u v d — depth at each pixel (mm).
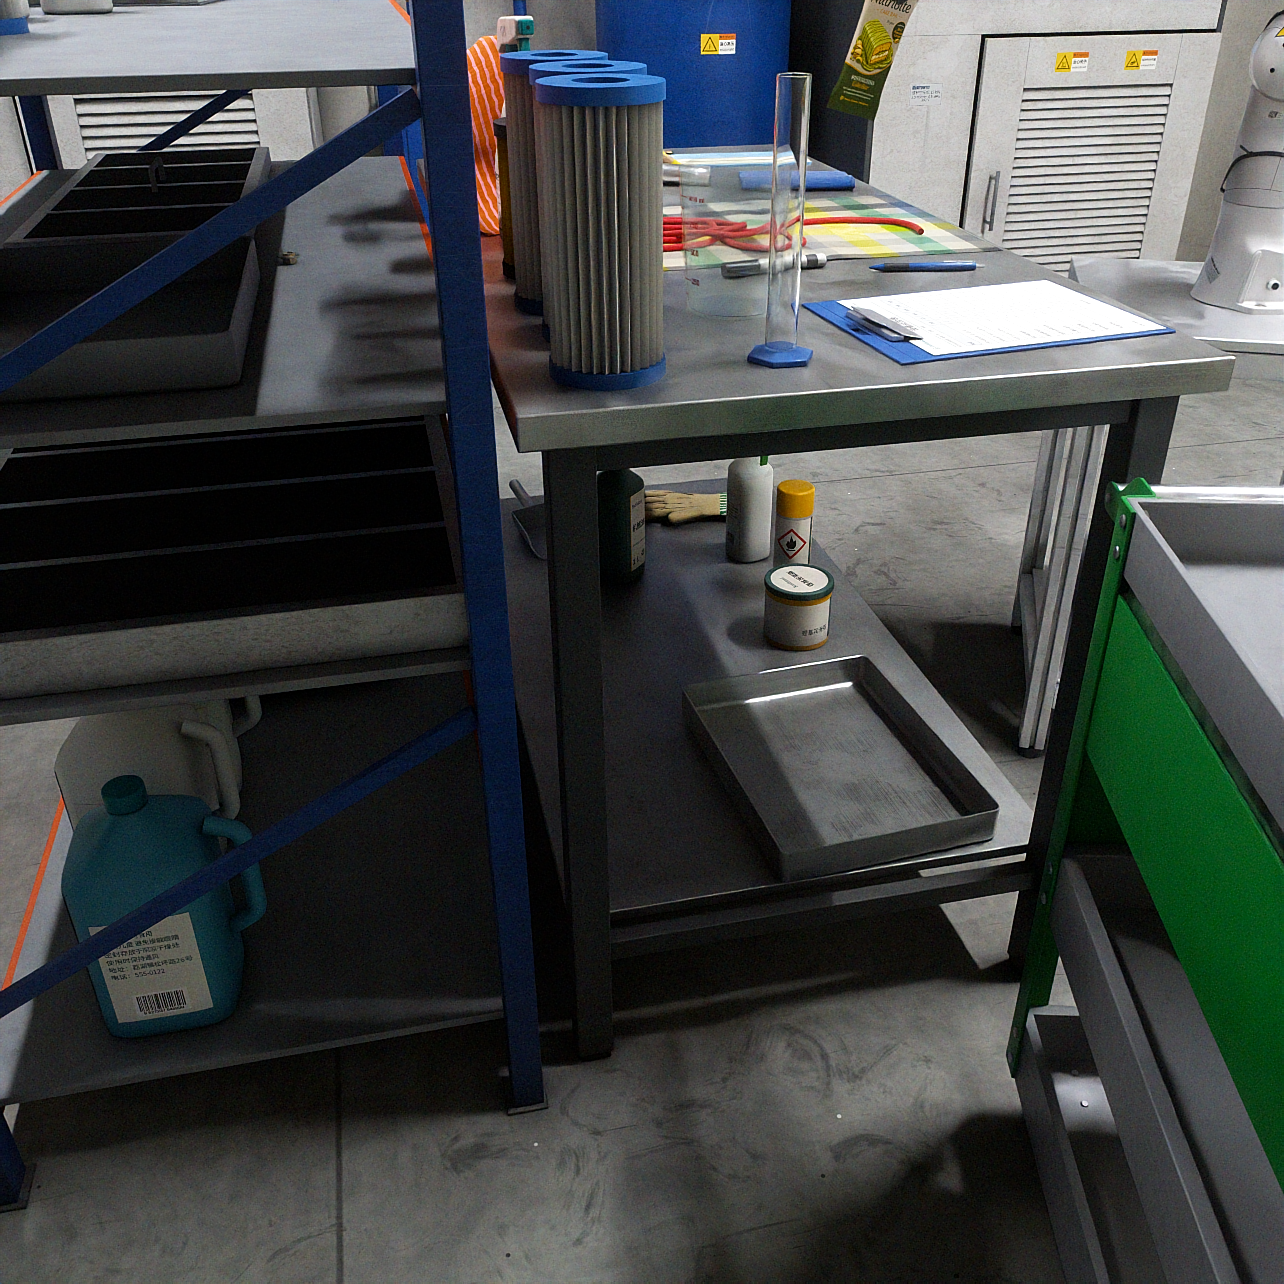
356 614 1156
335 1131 1422
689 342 1225
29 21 1409
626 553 2136
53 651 1107
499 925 1296
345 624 1159
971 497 2993
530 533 2354
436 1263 1281
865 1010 1577
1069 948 1195
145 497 1369
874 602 2530
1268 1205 982
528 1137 1414
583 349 1087
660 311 1101
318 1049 1387
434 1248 1295
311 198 1841
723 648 1979
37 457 1475
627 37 3457
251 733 1917
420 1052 1522
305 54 1015
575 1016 1472
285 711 1971
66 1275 1271
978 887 1523
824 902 1486
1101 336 1225
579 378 1098
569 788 1290
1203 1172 1009
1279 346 1646
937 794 1637
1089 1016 1130
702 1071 1494
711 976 1630
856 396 1105
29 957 1501
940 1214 1327
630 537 2127
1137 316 1284
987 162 3569
